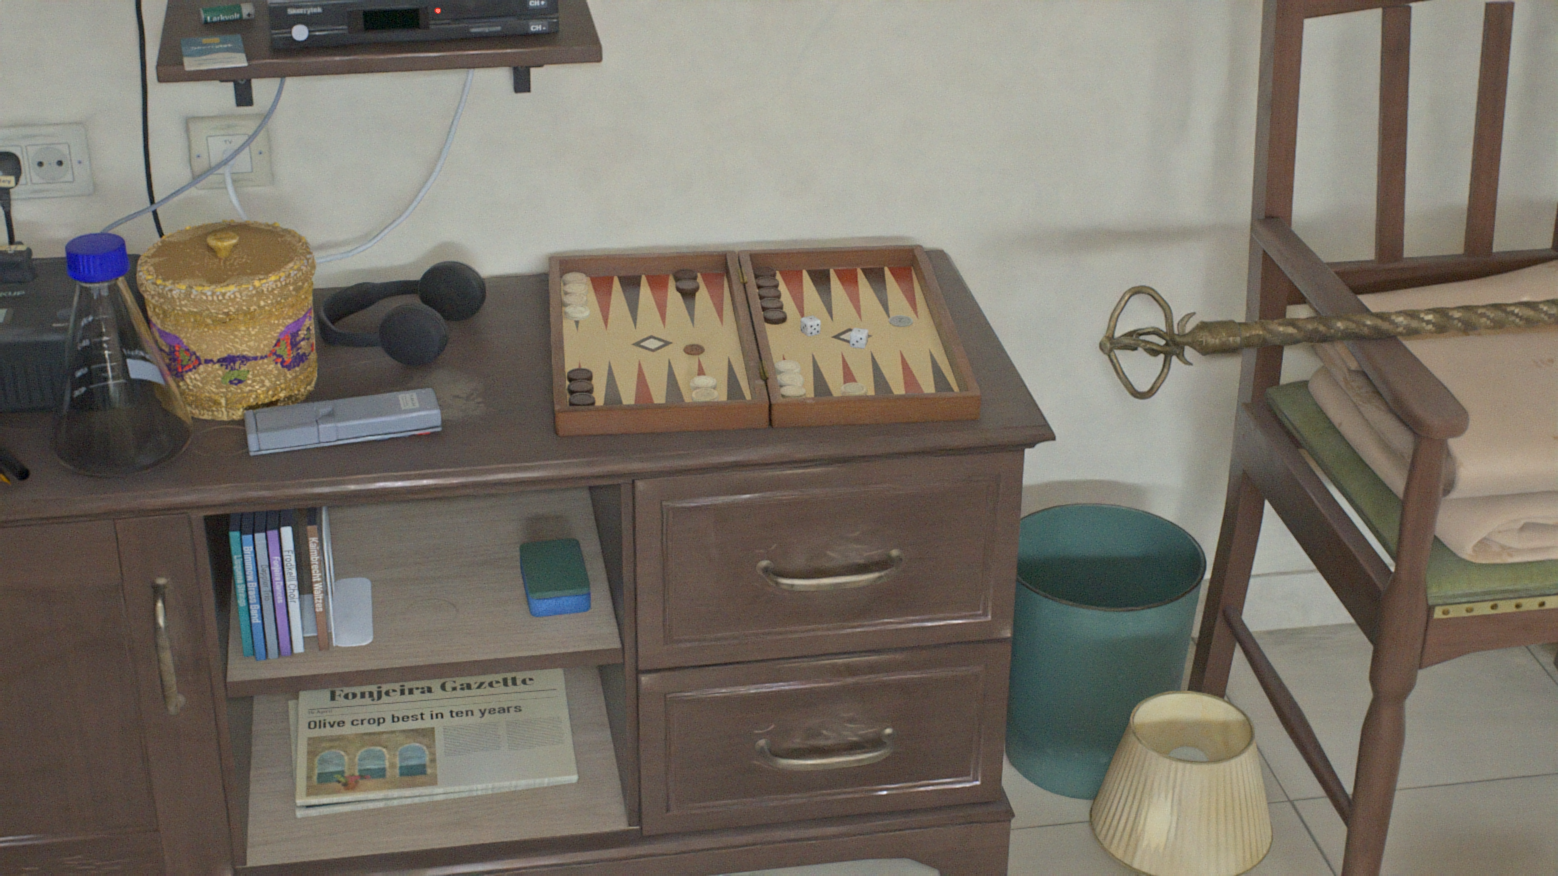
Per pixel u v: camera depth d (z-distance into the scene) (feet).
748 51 7.918
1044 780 8.453
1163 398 8.870
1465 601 6.917
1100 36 8.119
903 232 8.345
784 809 7.746
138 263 7.080
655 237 8.184
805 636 7.431
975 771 7.803
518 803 7.862
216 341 6.972
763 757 7.629
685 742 7.546
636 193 8.093
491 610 7.641
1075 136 8.284
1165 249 8.565
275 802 7.851
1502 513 6.897
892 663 7.541
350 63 6.853
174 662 7.070
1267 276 7.881
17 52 7.486
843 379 7.367
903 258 8.134
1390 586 6.884
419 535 8.060
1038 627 8.131
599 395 7.250
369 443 7.001
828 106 8.065
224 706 7.252
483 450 6.970
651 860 7.713
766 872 8.057
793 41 7.930
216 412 7.098
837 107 8.072
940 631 7.514
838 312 7.806
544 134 7.931
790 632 7.404
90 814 7.300
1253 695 9.043
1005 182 8.322
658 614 7.294
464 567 7.877
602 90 7.893
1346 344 7.040
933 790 7.819
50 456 6.907
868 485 7.212
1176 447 8.986
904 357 7.511
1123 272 8.580
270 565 7.302
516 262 8.137
